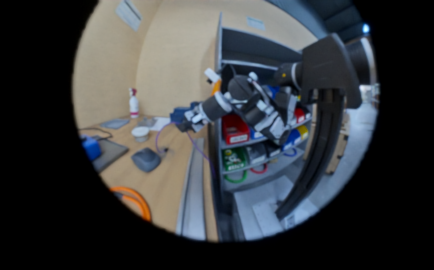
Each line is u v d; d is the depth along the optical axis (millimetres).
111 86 274
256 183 562
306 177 98
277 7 1109
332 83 88
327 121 103
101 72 186
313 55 126
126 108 414
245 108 190
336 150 307
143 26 490
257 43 590
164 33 632
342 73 65
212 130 706
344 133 289
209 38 743
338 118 78
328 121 101
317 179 67
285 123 213
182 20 680
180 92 660
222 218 202
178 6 667
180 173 128
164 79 628
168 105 627
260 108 185
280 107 234
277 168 523
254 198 219
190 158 180
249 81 152
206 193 88
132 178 57
